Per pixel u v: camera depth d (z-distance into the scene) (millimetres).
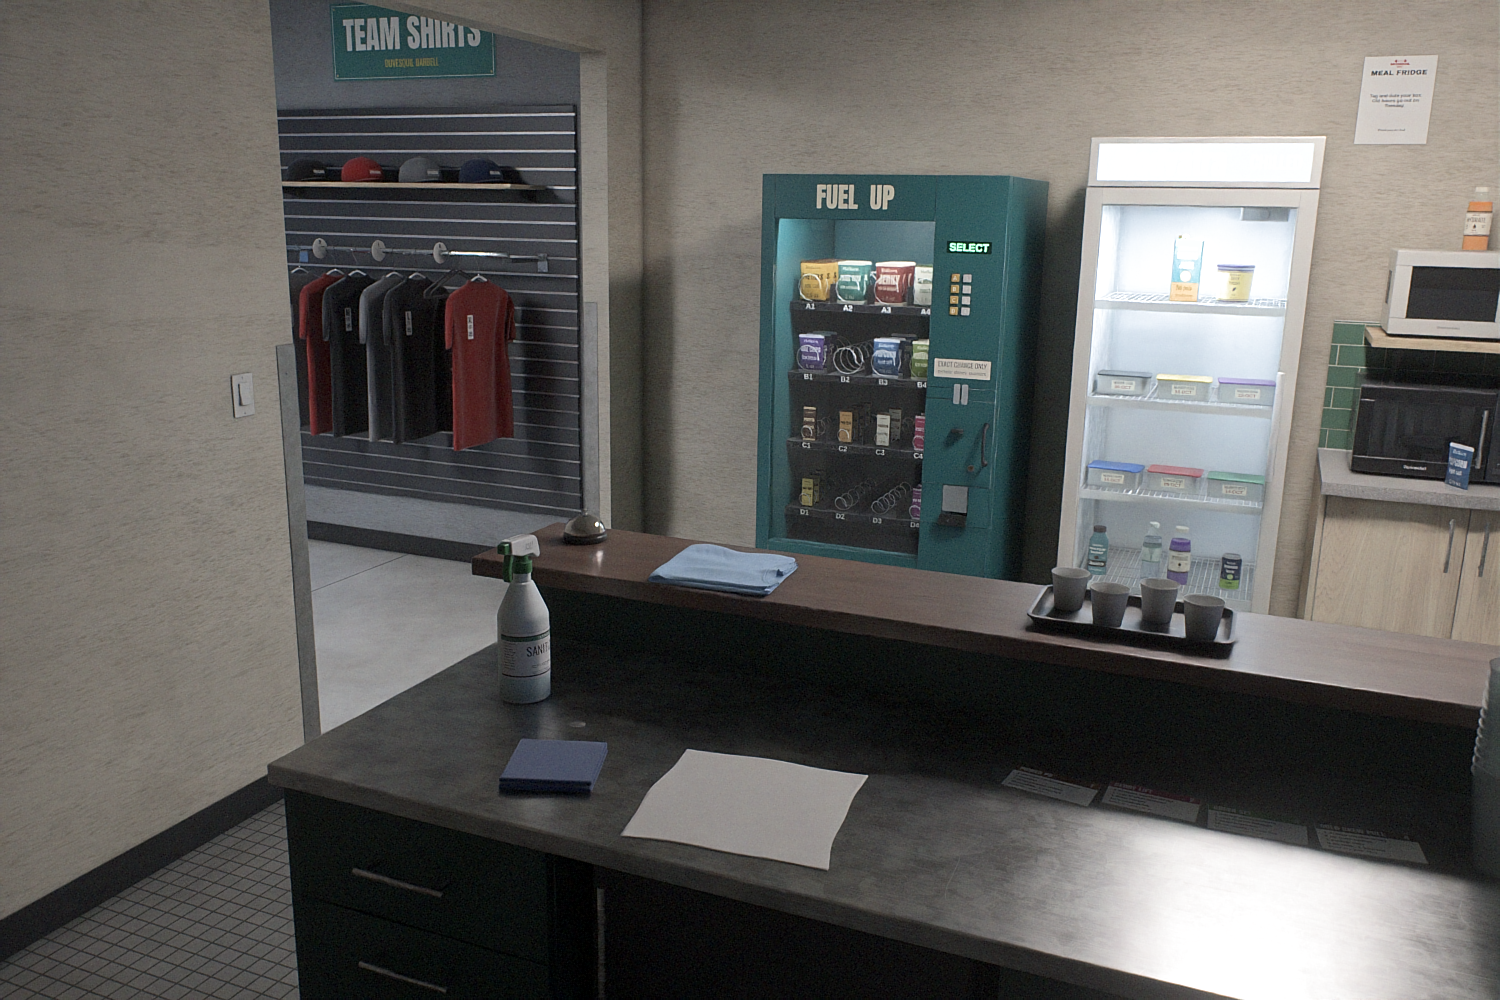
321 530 6342
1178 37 4312
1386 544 3858
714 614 2233
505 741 1916
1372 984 1347
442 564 5980
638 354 5363
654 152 5180
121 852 3107
